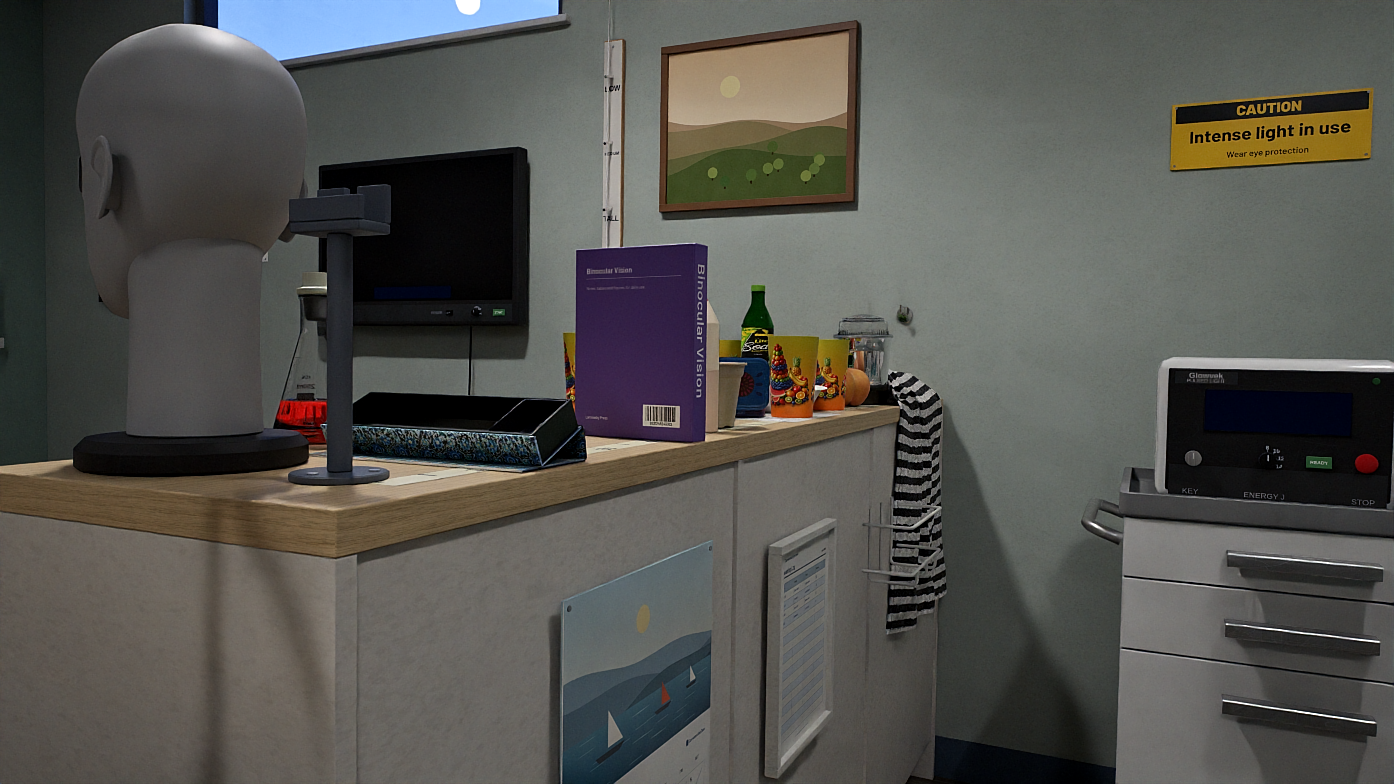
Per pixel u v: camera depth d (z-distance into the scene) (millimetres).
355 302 2967
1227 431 1539
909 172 2297
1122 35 2089
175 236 721
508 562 734
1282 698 1477
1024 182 2185
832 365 1672
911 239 2299
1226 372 1537
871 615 1715
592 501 844
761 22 2448
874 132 2330
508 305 2718
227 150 703
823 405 1680
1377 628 1422
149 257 725
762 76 2438
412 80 2942
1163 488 1588
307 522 577
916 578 1634
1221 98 2012
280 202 755
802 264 2419
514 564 741
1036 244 2178
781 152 2422
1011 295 2204
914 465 1910
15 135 3643
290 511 583
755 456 1184
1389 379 1445
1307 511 1452
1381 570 1393
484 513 696
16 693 710
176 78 688
